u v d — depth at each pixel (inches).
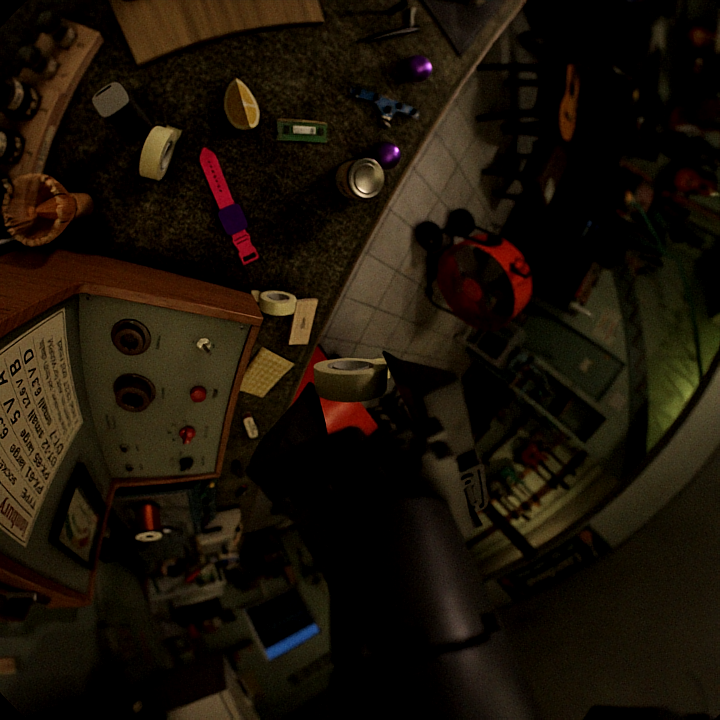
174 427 9.94
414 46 6.16
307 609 93.13
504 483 130.68
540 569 56.00
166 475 11.17
